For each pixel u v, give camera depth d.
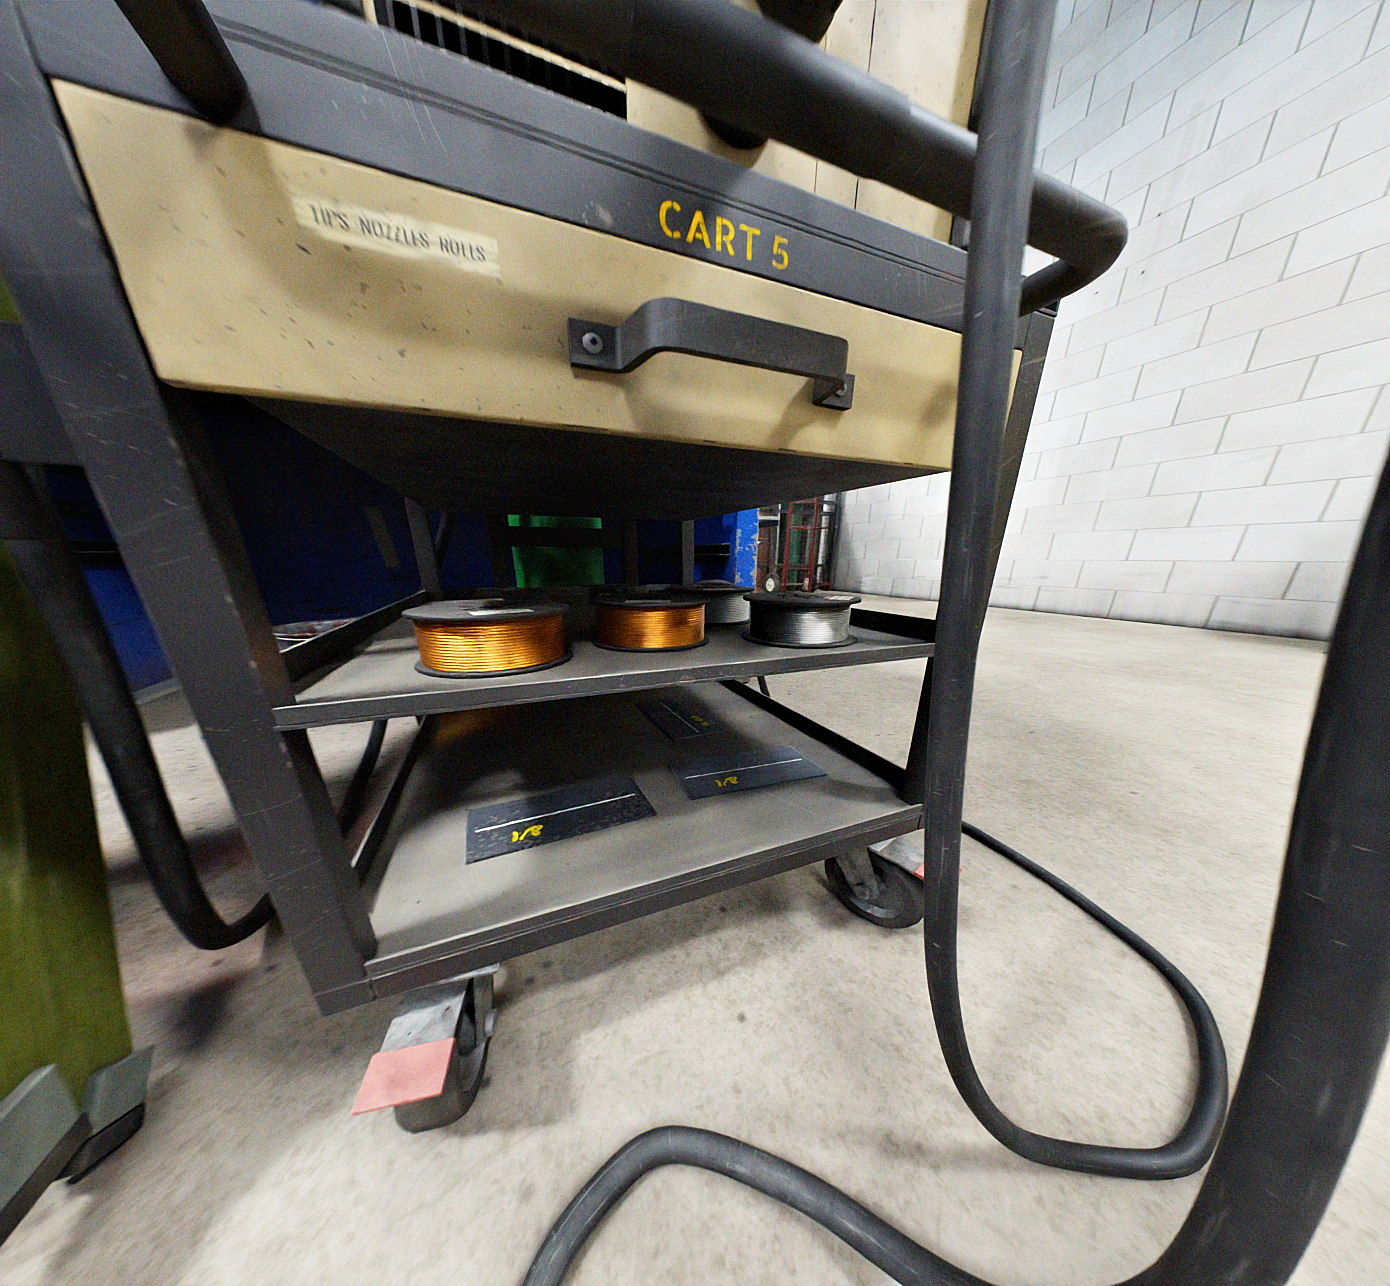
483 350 0.169
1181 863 0.511
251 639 0.175
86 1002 0.258
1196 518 2.199
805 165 0.215
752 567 1.122
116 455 0.143
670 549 1.507
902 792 0.406
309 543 1.547
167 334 0.138
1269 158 1.868
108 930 0.279
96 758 0.767
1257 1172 0.109
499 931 0.259
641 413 0.198
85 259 0.129
